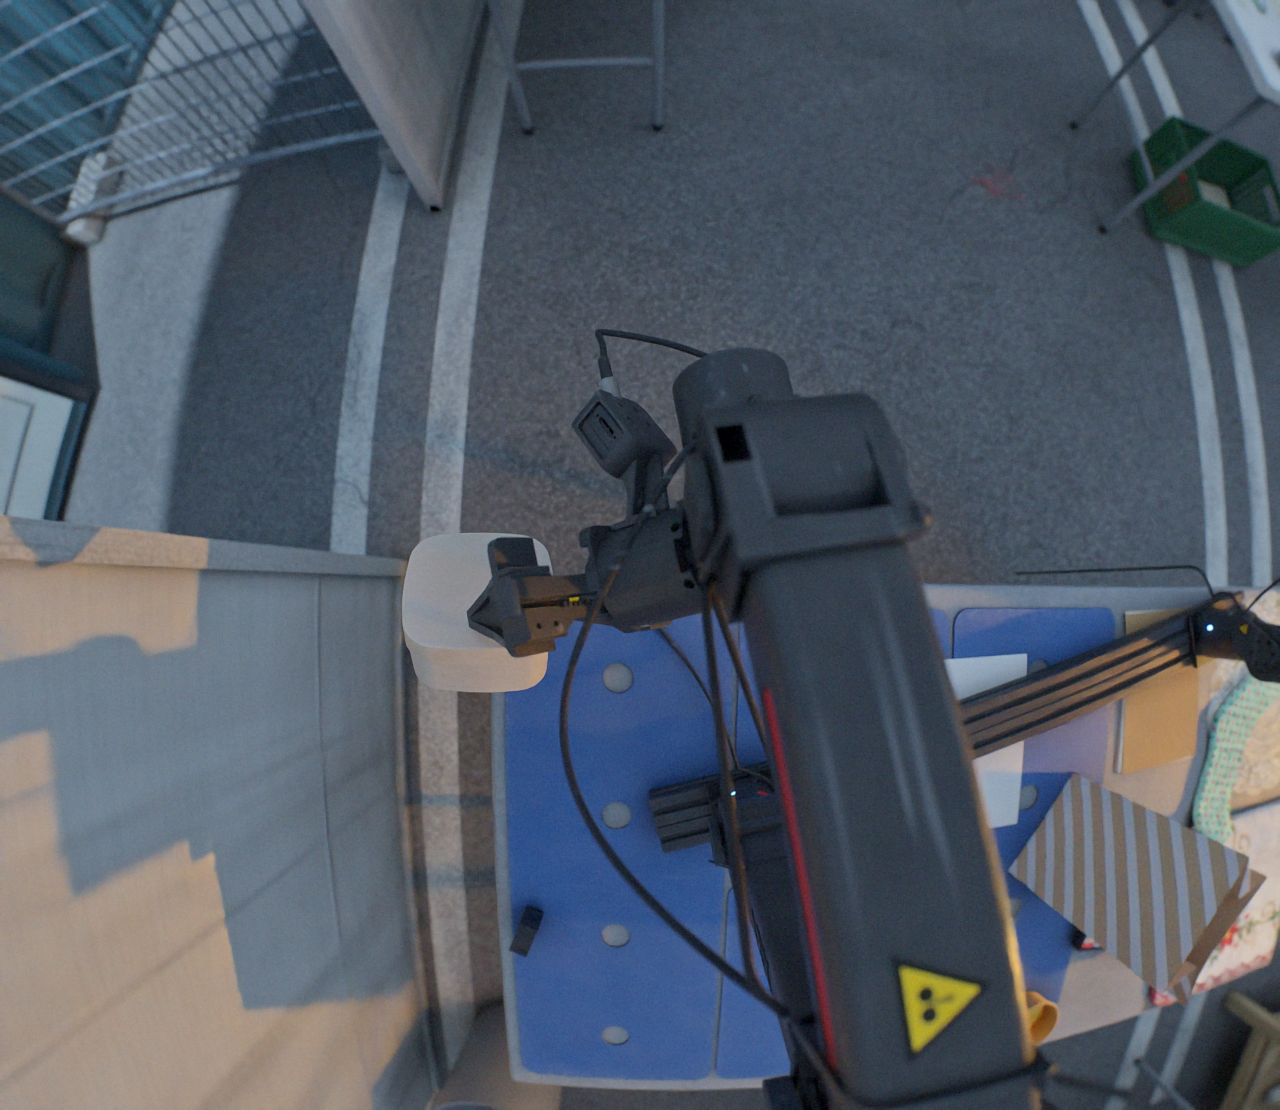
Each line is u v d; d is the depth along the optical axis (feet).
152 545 1.776
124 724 1.655
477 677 1.170
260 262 4.417
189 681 2.036
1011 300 4.357
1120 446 4.305
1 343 3.196
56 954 1.156
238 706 2.360
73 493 4.356
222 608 2.274
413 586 1.153
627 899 1.814
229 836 2.187
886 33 4.476
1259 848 1.682
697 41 4.473
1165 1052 4.056
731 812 0.609
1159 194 4.109
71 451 4.210
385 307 4.382
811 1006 0.668
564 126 4.439
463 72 4.381
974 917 0.387
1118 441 4.307
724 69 4.457
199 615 2.117
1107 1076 4.060
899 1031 0.355
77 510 4.349
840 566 0.527
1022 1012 0.350
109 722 1.583
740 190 4.402
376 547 4.312
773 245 4.381
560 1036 1.794
